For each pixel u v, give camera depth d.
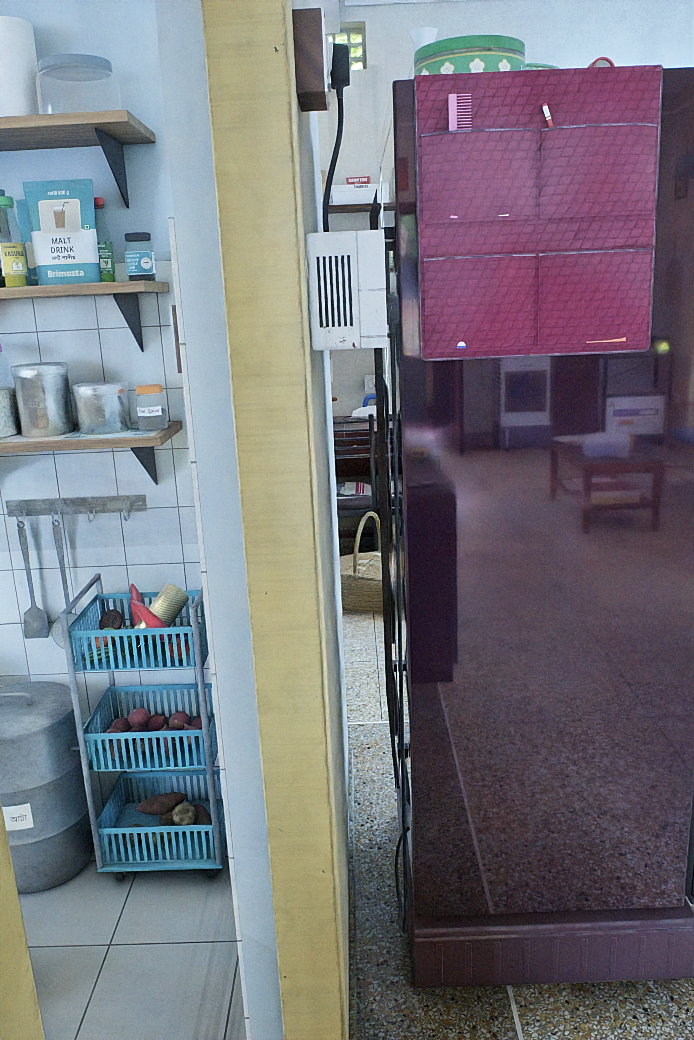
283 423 1.004
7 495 2.106
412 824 1.626
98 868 2.023
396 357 1.518
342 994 1.261
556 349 1.376
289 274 0.958
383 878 2.056
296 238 0.948
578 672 1.536
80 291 1.739
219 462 1.073
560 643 1.520
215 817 1.983
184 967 1.805
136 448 1.906
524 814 1.616
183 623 2.197
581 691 1.546
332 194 4.140
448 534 1.466
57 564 2.154
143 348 2.007
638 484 1.441
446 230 1.327
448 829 1.626
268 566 1.052
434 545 1.471
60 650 2.219
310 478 1.023
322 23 1.028
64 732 2.028
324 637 1.107
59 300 1.978
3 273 1.795
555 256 1.316
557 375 1.392
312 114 1.632
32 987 0.131
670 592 1.493
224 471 1.076
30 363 1.903
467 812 1.615
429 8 4.073
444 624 1.511
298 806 1.145
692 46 4.112
